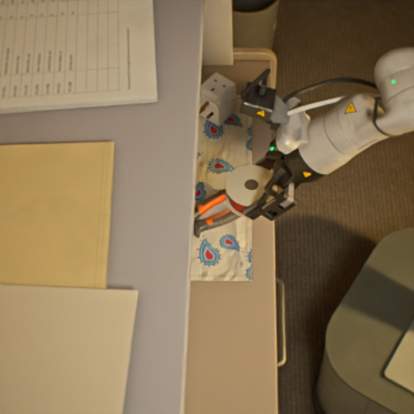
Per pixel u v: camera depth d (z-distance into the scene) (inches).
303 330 84.78
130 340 28.74
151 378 28.30
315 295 87.09
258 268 58.00
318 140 43.93
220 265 58.18
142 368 28.52
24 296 29.87
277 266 89.27
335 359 70.10
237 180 49.61
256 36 100.33
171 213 32.25
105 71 36.44
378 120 40.94
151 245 31.42
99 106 35.59
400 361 69.40
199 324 55.61
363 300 73.27
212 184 62.28
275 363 53.84
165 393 27.97
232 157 63.73
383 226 91.85
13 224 31.81
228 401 52.41
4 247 31.22
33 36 37.85
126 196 32.78
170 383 28.17
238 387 52.93
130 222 32.06
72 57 37.00
